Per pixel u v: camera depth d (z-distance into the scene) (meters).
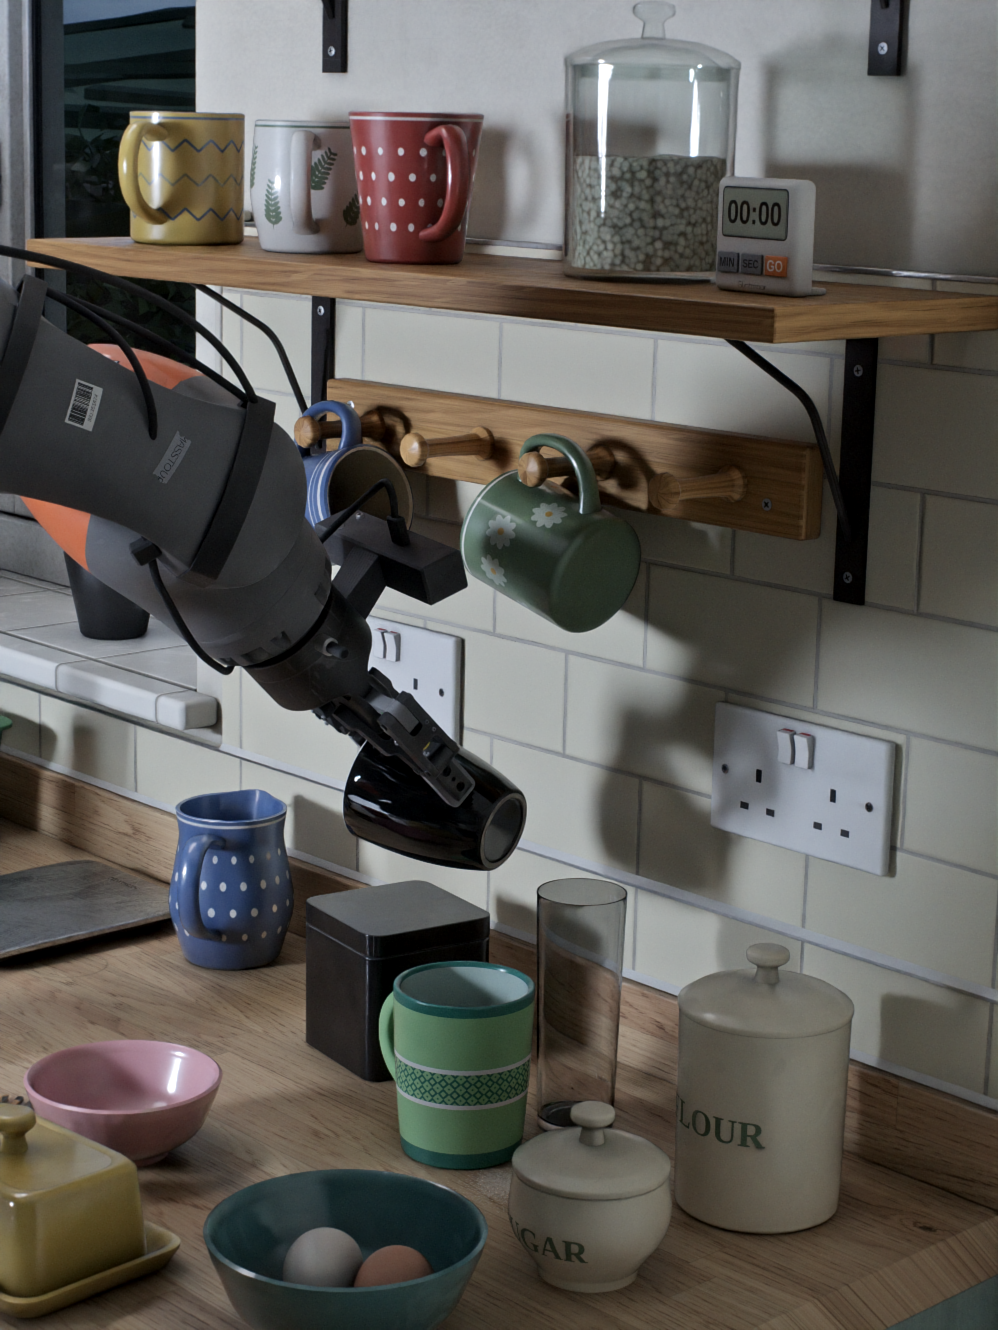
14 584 2.547
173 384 1.401
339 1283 1.332
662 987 1.723
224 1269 1.296
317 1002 1.754
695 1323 1.373
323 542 1.564
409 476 1.854
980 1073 1.533
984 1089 1.532
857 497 1.541
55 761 2.261
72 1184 1.380
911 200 1.499
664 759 1.698
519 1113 1.578
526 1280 1.419
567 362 1.718
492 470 1.756
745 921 1.660
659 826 1.709
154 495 1.340
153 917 1.993
